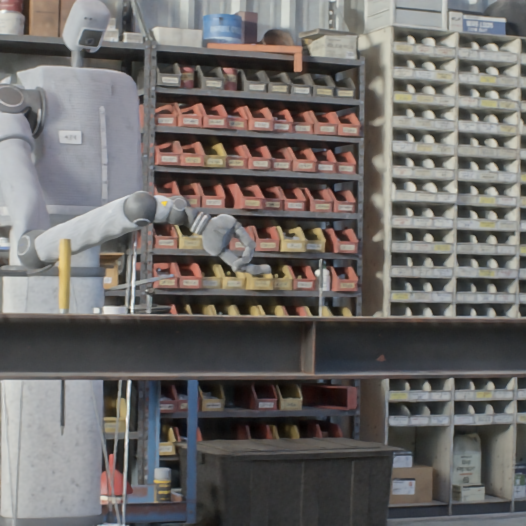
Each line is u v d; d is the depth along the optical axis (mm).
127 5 6385
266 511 5555
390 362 4212
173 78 6093
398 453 6605
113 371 3927
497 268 6647
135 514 5312
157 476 5416
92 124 4718
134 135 4810
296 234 6354
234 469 5503
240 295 6595
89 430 4935
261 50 6253
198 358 4011
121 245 6371
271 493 5565
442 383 6643
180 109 6396
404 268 6499
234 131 6212
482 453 6929
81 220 4167
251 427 6507
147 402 6063
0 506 5137
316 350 4132
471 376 4220
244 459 5493
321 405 6490
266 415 6249
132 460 6310
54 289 4885
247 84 6250
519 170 6709
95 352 3910
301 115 6455
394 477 6545
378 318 4119
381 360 4202
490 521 6423
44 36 5931
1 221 4813
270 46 6259
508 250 6686
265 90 6277
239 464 5509
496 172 6661
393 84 6710
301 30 6745
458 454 6773
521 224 6710
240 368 4053
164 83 6080
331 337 4148
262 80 6315
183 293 6126
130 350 3944
